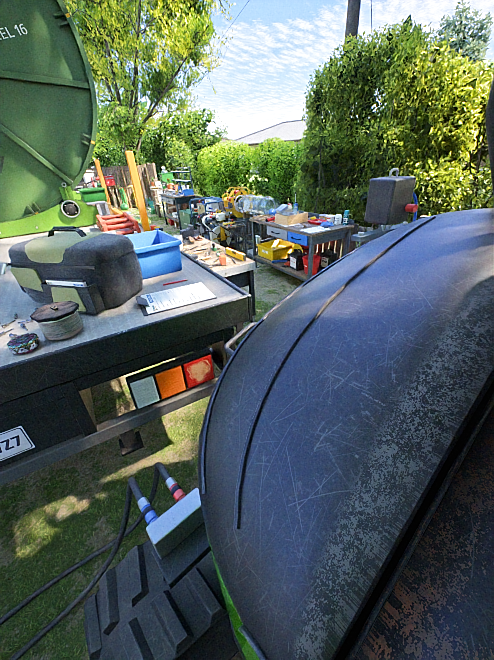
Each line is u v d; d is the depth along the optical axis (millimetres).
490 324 419
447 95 3897
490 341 400
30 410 1081
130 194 11880
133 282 1303
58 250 1132
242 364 586
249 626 360
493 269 502
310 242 3256
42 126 2611
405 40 4427
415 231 732
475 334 414
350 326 507
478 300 456
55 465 1713
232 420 502
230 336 1387
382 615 353
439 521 397
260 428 458
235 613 420
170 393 1355
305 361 496
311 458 392
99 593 891
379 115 4754
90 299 1147
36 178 2737
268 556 363
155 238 1817
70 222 2930
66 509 1488
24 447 1128
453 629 329
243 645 483
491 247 557
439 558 372
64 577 1241
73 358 990
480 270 508
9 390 930
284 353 523
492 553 361
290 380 484
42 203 2836
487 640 317
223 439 493
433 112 3957
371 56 4759
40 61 2441
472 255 549
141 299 1262
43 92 2525
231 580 390
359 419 393
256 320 3080
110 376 1171
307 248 4039
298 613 322
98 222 2851
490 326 416
